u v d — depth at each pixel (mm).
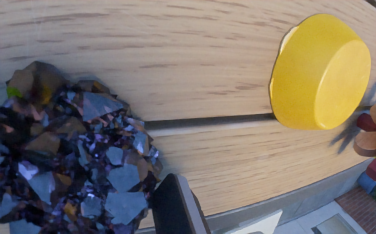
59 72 67
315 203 2209
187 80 87
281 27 88
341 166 194
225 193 137
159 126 100
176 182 77
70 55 67
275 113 112
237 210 157
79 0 59
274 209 181
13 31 55
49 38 61
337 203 2432
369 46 117
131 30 70
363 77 93
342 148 172
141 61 77
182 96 90
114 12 65
